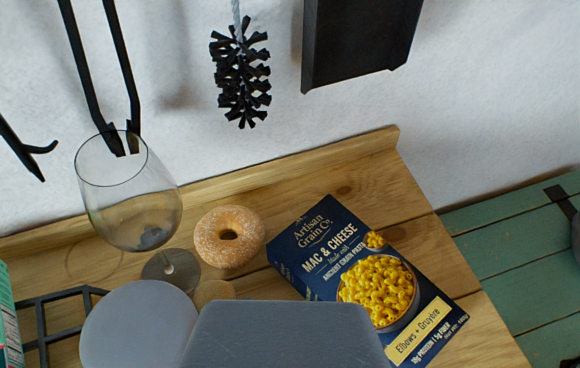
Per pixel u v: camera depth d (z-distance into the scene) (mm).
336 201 568
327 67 467
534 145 877
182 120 512
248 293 557
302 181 643
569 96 773
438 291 509
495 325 541
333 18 421
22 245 556
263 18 444
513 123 780
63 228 560
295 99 547
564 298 857
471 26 553
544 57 657
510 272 882
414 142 718
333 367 67
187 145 546
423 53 561
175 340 361
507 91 694
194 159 570
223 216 582
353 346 73
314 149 628
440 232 604
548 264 892
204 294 516
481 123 743
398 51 469
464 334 535
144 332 362
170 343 359
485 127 758
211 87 489
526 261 895
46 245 572
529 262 896
